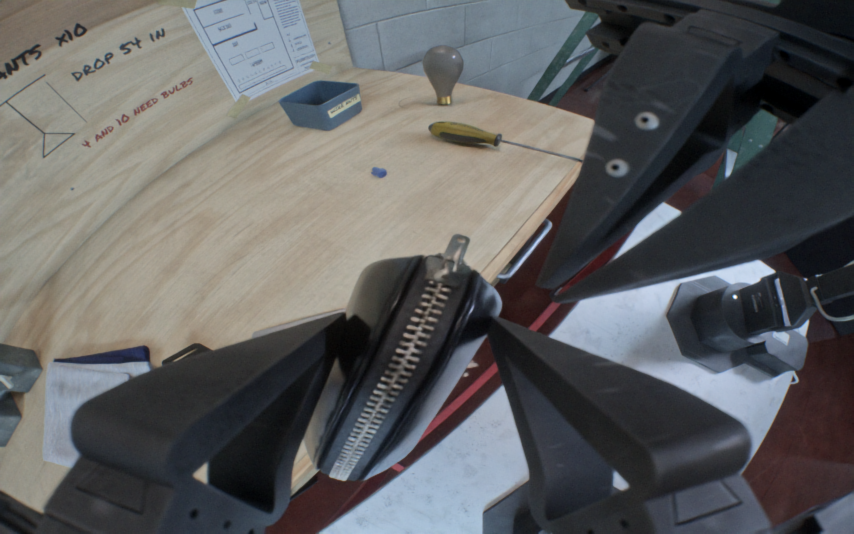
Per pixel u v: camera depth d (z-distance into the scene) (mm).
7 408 224
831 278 239
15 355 249
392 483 352
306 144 467
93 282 355
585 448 63
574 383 54
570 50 656
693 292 466
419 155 440
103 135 322
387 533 310
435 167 426
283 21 400
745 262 59
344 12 484
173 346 309
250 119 526
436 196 400
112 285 351
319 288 342
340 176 424
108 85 271
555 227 1429
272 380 56
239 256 366
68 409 242
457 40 831
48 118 230
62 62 190
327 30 486
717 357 408
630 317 459
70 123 263
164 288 347
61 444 212
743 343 358
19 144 215
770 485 750
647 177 55
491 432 387
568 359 66
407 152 444
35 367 269
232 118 505
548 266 72
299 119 467
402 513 328
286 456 60
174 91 368
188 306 334
